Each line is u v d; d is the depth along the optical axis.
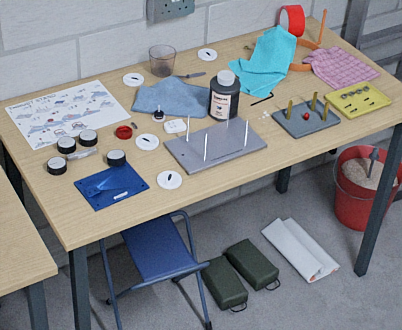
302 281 2.572
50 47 2.000
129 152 1.869
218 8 2.253
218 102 1.958
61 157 1.804
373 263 2.660
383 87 2.179
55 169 1.770
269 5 2.367
